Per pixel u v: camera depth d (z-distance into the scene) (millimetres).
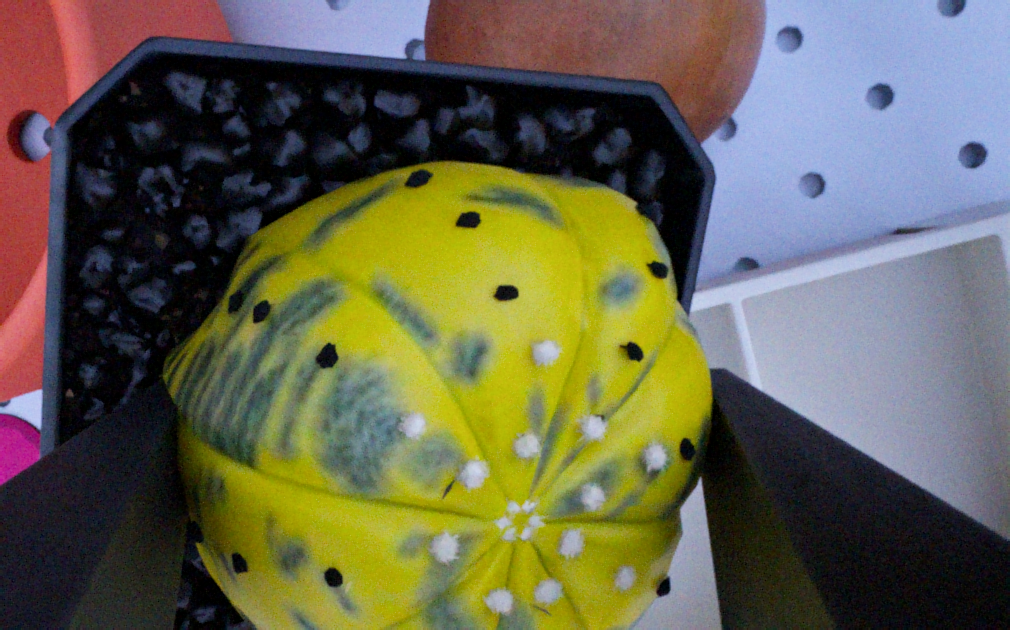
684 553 280
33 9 361
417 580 114
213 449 119
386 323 110
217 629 160
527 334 109
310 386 111
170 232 144
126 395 144
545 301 109
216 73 136
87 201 135
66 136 131
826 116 319
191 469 123
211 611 155
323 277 113
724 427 118
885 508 100
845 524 98
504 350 109
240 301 120
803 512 100
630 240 114
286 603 120
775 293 265
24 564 99
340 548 113
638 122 150
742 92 281
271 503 114
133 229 142
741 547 112
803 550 95
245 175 139
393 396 109
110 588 101
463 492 113
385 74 138
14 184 373
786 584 97
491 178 115
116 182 135
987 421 258
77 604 93
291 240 120
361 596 115
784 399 268
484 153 144
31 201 372
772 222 327
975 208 303
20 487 112
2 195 374
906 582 90
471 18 273
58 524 105
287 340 113
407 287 110
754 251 329
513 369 109
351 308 111
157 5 285
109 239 138
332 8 352
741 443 113
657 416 115
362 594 115
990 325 239
